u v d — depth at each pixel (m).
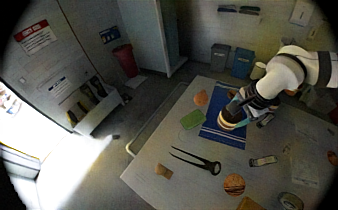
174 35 1.710
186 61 2.626
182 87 1.928
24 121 2.016
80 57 1.276
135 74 2.002
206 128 0.400
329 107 0.909
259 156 0.294
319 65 0.066
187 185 0.278
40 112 0.963
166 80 2.138
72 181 0.954
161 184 0.288
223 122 0.352
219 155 0.326
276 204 0.182
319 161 0.206
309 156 0.234
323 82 0.068
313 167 0.203
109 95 1.443
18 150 0.800
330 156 0.189
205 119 0.412
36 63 0.771
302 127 0.313
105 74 1.790
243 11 1.146
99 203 0.808
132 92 2.018
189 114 0.430
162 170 0.257
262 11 1.088
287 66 0.094
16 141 0.869
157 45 1.697
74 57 1.196
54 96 1.084
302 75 0.087
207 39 2.019
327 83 0.064
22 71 0.647
